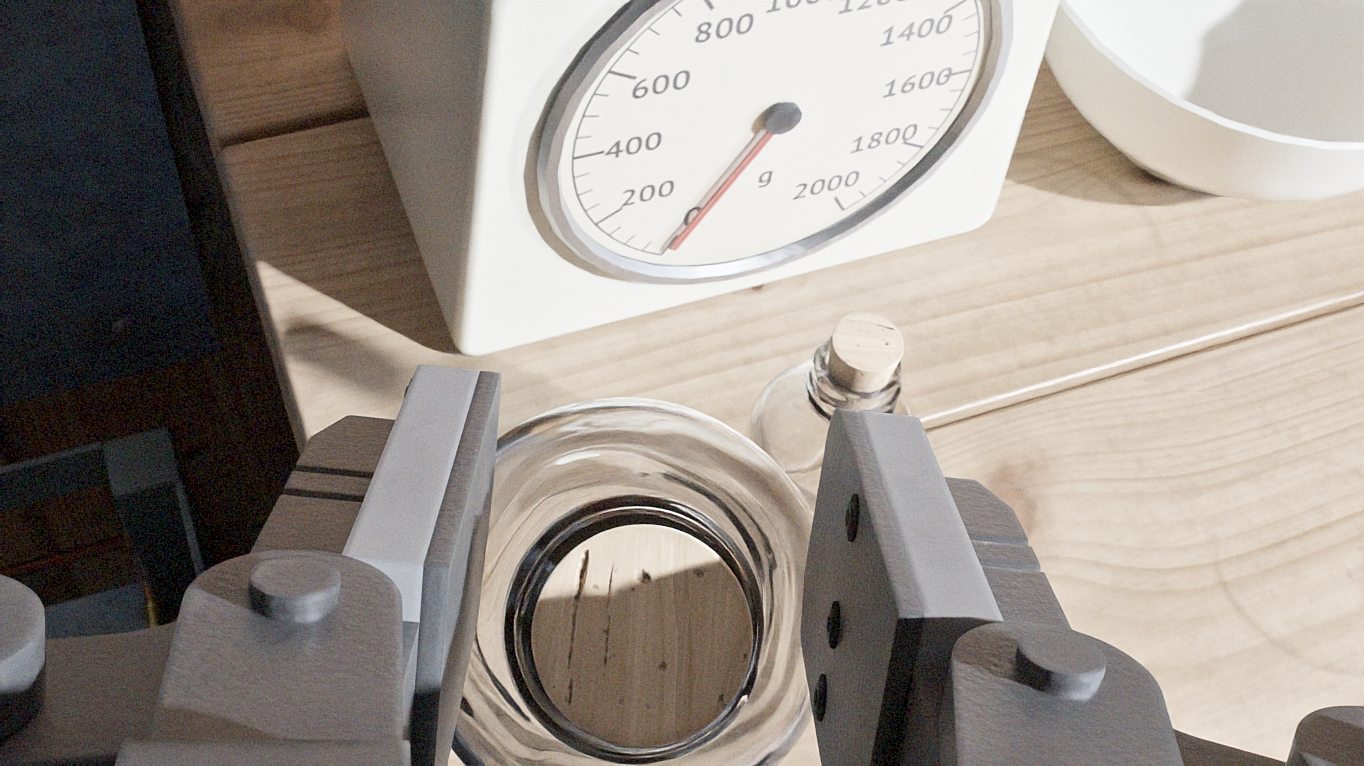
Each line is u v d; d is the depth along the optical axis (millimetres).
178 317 753
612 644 108
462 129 373
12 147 632
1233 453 442
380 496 104
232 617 86
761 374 443
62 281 705
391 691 81
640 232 413
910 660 98
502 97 354
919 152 430
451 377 125
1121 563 419
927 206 456
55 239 682
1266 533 428
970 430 439
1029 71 420
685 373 441
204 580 89
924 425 441
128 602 781
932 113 417
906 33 386
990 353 454
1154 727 86
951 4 384
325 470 116
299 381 428
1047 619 107
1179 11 532
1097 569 417
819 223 440
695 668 108
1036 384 451
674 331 449
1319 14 521
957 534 109
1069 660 89
